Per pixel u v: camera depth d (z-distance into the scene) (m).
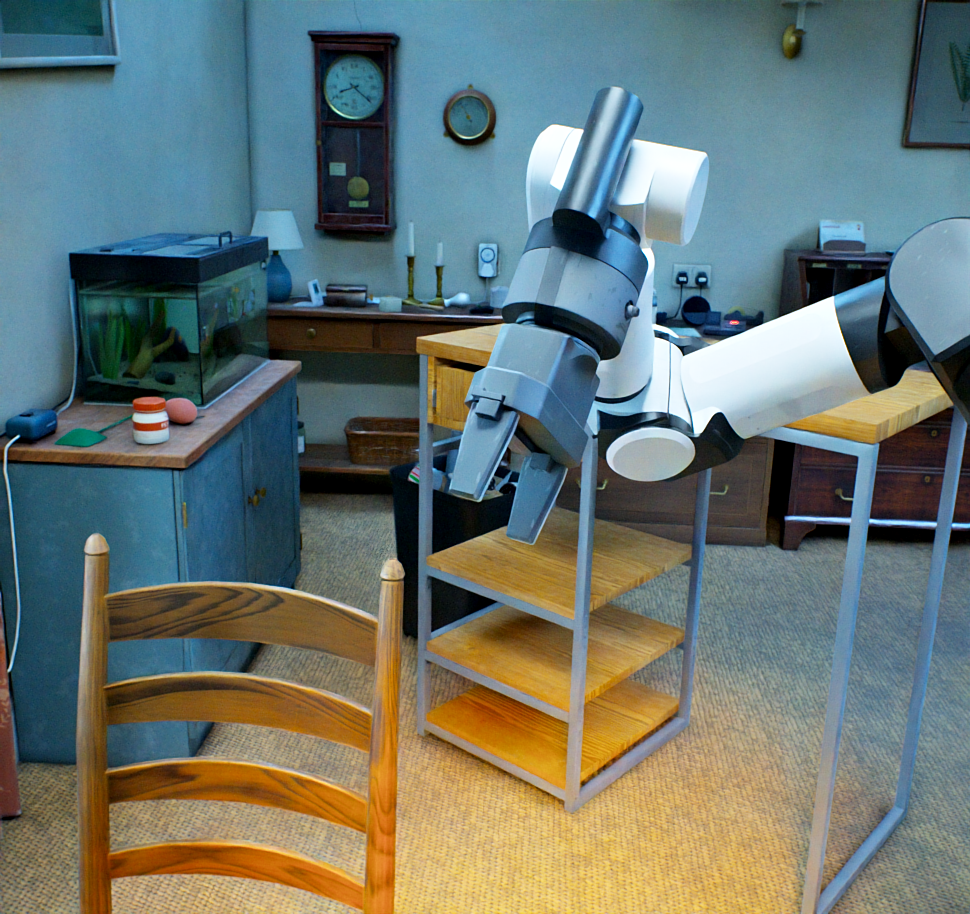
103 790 1.229
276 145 4.084
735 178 4.017
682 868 2.129
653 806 2.328
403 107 4.018
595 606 2.236
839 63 3.884
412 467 3.077
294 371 3.077
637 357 0.870
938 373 0.812
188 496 2.251
